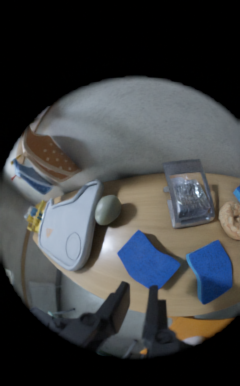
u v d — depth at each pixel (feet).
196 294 0.325
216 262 0.310
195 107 0.195
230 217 0.365
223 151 0.410
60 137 0.457
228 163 0.481
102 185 0.782
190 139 0.463
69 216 0.815
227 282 0.229
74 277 0.588
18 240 1.537
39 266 2.387
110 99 0.235
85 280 0.554
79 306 2.439
